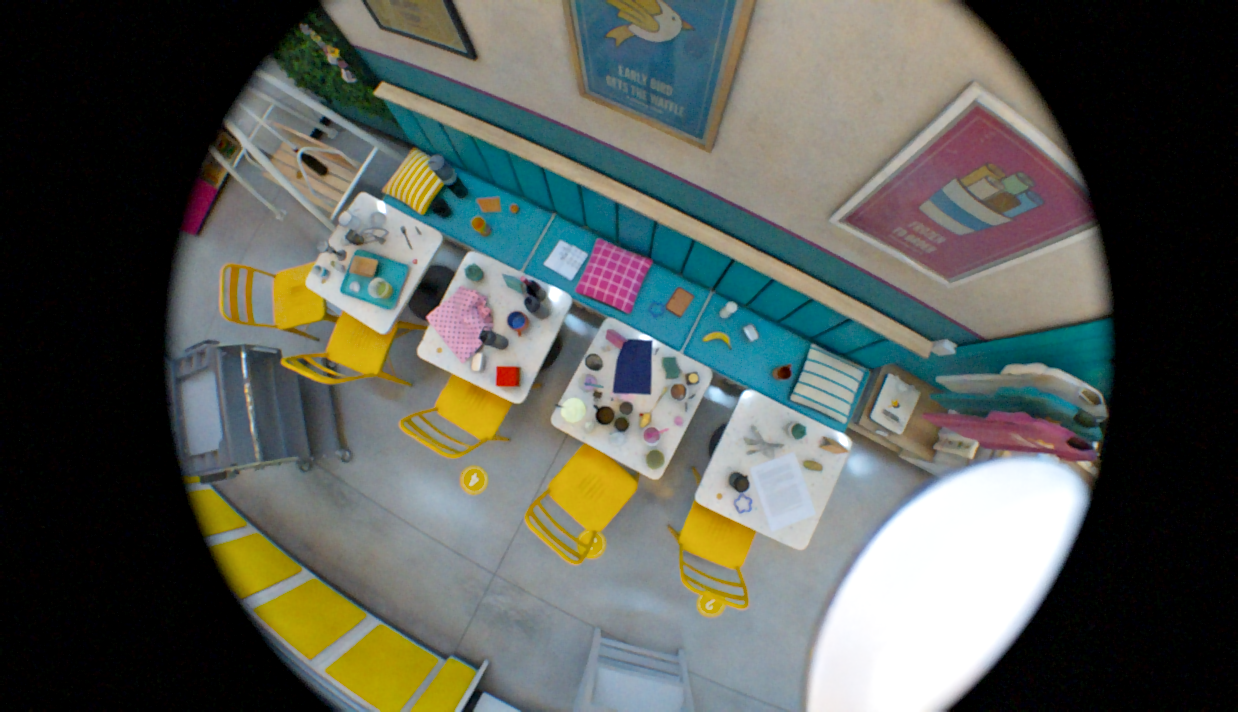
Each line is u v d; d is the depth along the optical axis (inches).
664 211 76.31
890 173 42.16
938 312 64.45
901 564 10.80
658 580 104.61
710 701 100.70
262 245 114.54
